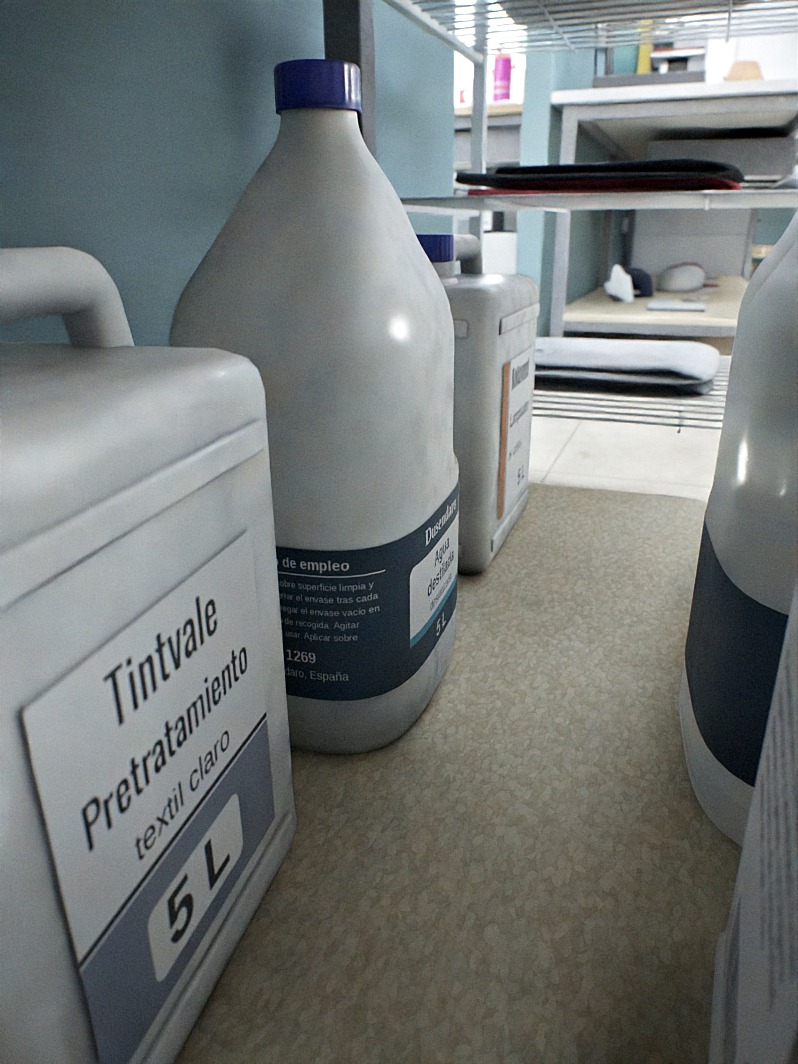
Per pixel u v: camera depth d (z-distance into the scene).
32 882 0.183
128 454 0.204
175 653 0.235
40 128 0.557
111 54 0.612
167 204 0.699
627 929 0.322
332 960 0.309
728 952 0.250
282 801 0.337
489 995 0.294
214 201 0.765
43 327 0.582
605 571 0.658
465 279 0.644
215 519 0.255
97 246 0.624
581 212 3.005
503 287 0.603
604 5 1.051
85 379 0.221
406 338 0.365
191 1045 0.277
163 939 0.243
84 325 0.275
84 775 0.196
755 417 0.320
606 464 1.516
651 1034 0.279
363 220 0.366
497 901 0.336
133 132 0.647
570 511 0.798
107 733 0.204
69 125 0.582
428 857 0.360
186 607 0.239
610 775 0.413
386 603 0.399
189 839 0.254
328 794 0.401
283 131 0.382
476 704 0.476
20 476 0.169
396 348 0.359
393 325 0.358
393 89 1.147
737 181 1.037
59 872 0.190
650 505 0.814
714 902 0.334
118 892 0.216
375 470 0.370
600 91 2.154
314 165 0.370
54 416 0.186
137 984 0.230
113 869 0.213
